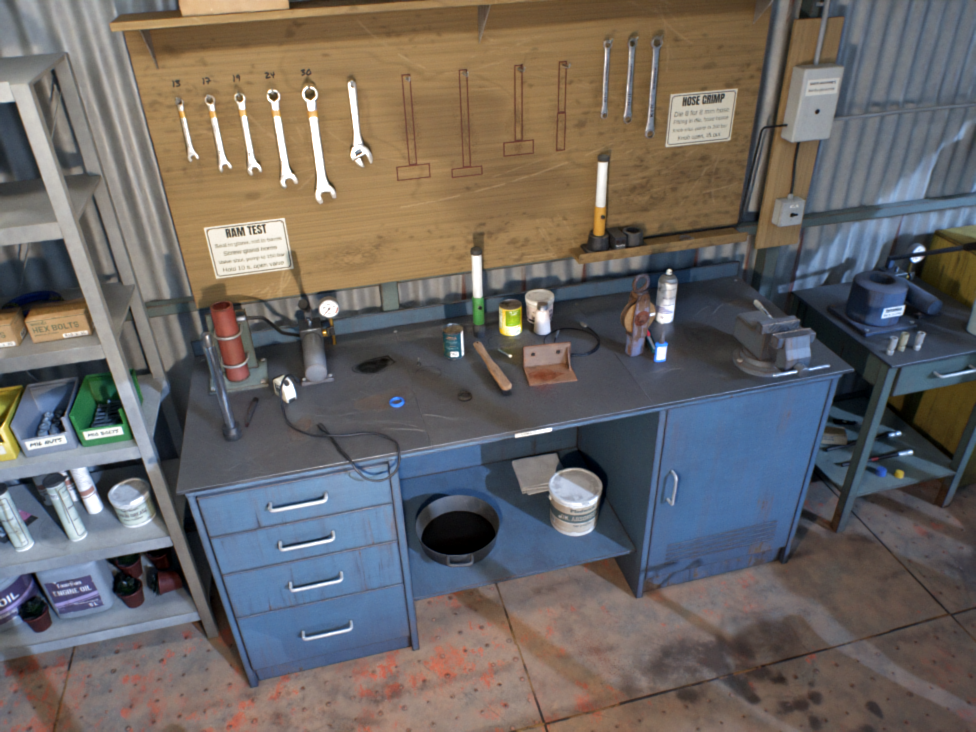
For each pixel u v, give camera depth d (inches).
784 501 102.16
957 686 92.08
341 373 92.19
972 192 118.73
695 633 100.20
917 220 118.18
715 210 103.87
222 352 88.41
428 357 94.73
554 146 93.09
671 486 94.75
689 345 95.24
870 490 111.59
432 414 84.40
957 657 95.55
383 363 93.81
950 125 110.78
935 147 111.58
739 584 106.97
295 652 92.77
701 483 95.89
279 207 88.57
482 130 89.77
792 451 97.06
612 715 90.63
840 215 111.74
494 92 87.72
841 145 107.59
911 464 116.21
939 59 104.18
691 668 95.72
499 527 102.32
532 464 116.50
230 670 97.54
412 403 86.33
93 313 74.09
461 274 101.20
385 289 99.22
